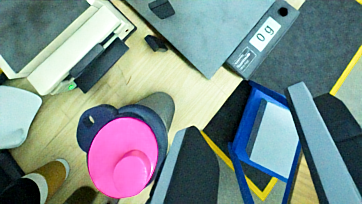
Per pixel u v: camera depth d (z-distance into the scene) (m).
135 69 0.464
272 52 1.335
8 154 0.417
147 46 0.478
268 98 1.125
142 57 0.471
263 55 0.435
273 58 1.324
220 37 0.436
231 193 1.138
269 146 0.977
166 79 0.458
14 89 0.408
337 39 1.353
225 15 0.449
